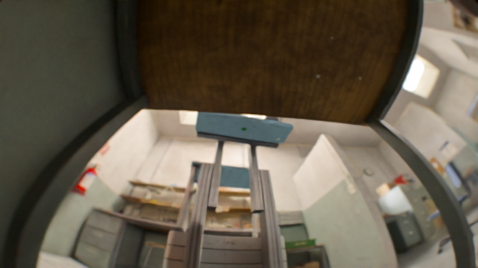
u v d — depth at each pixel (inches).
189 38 11.07
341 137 137.68
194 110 16.41
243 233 52.51
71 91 7.62
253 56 12.38
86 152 7.65
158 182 90.39
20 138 3.98
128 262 41.04
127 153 87.64
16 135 3.69
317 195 74.51
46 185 4.38
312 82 13.95
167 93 14.89
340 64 12.35
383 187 89.06
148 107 16.01
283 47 11.67
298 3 8.52
